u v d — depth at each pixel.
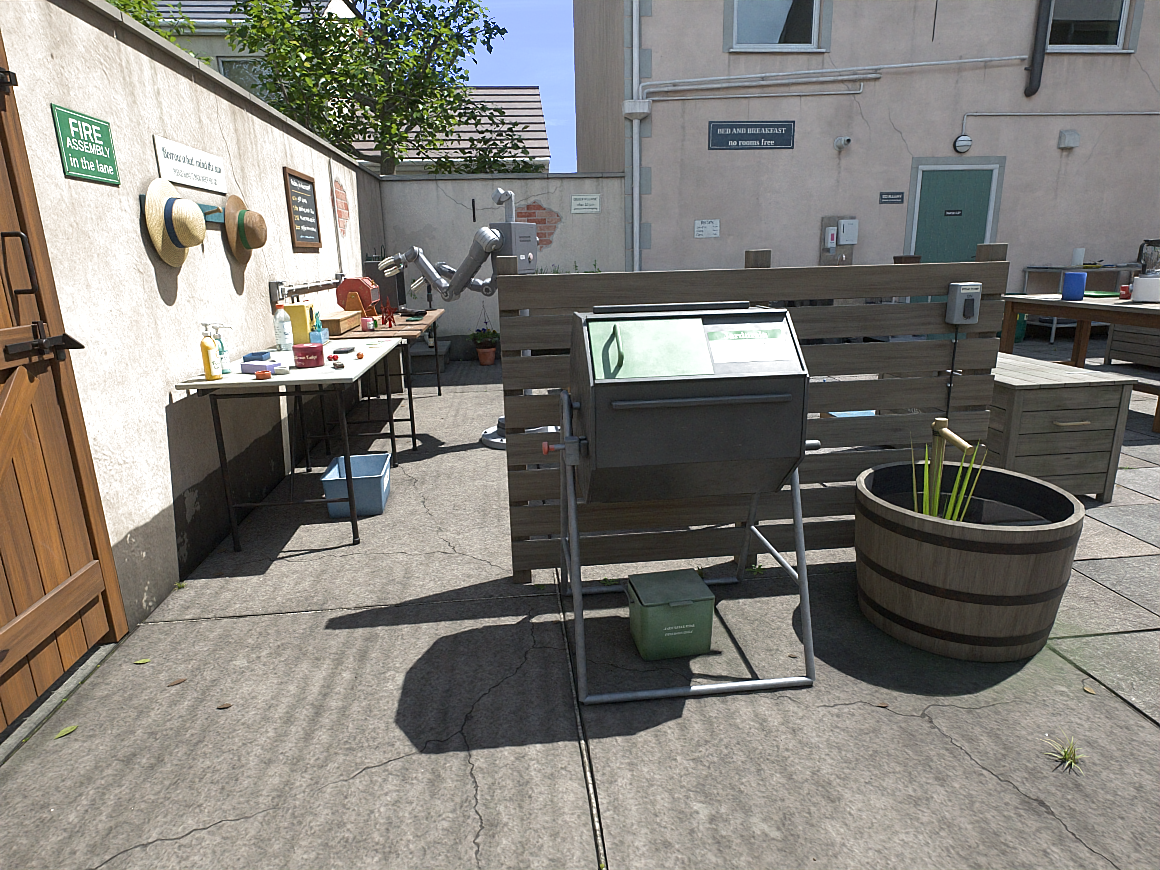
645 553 2.498
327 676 1.973
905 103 7.656
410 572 2.610
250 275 3.465
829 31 7.377
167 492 2.531
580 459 1.966
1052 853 1.342
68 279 2.019
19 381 1.784
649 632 1.972
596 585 2.469
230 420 3.130
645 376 1.663
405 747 1.678
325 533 2.999
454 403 5.579
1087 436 3.030
